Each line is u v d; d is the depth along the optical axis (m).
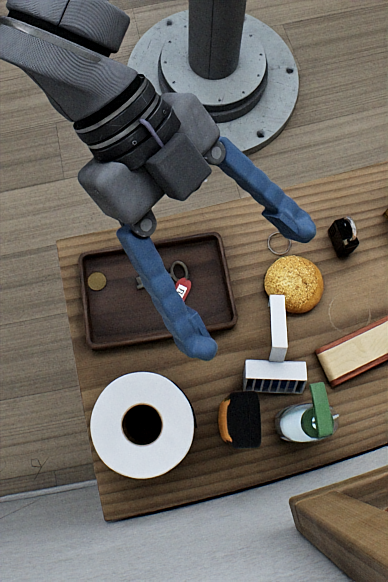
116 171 0.393
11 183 1.697
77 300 0.739
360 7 2.038
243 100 1.694
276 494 0.537
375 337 0.684
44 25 0.367
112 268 0.757
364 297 0.733
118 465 0.550
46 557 0.460
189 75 1.728
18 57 0.362
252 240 0.781
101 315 0.723
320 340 0.705
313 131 1.776
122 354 0.701
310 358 0.693
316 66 1.905
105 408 0.583
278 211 0.475
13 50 0.364
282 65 1.854
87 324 0.700
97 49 0.383
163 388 0.594
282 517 0.419
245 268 0.760
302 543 0.323
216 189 1.680
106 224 1.627
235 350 0.702
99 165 0.407
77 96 0.382
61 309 1.496
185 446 0.560
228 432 0.510
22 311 1.492
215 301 0.731
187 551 0.381
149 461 0.552
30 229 1.619
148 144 0.394
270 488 0.587
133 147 0.396
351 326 0.713
